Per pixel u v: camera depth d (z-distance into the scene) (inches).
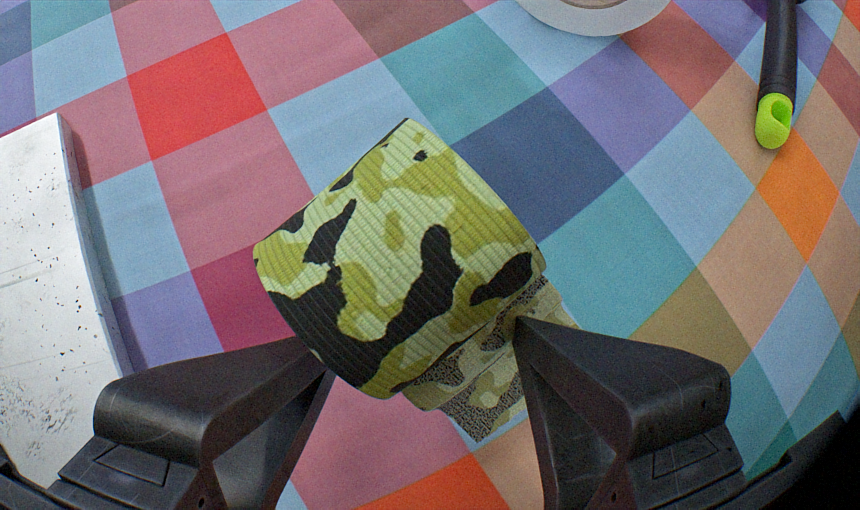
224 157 9.43
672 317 5.64
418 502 4.64
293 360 3.52
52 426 5.32
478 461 4.96
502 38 10.42
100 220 8.74
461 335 3.82
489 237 3.73
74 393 5.79
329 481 5.12
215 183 9.07
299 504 4.86
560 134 8.62
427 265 3.73
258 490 2.77
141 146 9.84
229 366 3.24
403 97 9.80
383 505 4.70
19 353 6.23
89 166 9.63
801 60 8.10
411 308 3.66
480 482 4.68
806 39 8.45
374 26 11.20
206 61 11.19
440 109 9.48
